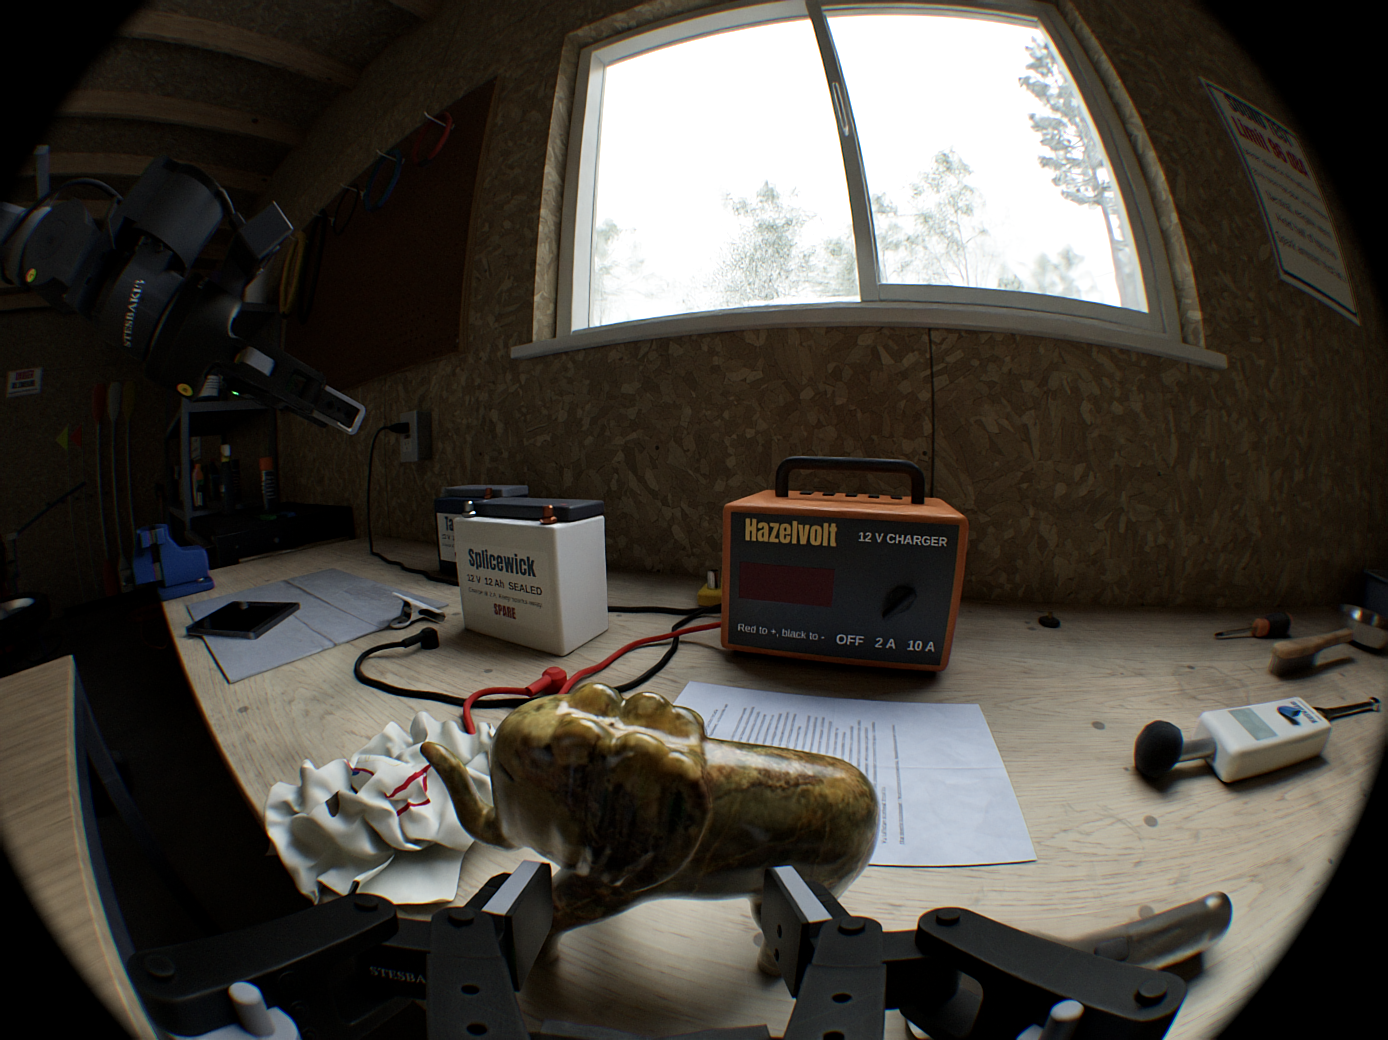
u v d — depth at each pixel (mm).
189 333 146
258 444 1594
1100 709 254
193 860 563
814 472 649
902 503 417
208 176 117
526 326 819
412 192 900
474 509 495
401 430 911
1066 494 495
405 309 937
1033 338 482
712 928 149
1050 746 233
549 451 833
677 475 737
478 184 812
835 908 76
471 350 886
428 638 435
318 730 263
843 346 603
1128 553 454
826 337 611
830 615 391
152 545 2646
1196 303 327
